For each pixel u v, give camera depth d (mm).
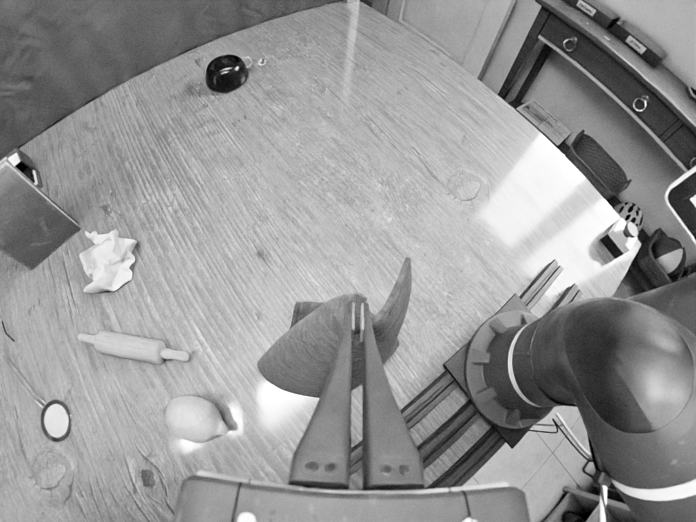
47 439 405
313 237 619
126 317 521
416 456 115
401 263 613
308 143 712
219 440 458
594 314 243
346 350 170
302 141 713
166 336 518
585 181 761
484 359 491
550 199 717
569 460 1081
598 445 200
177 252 583
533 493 1023
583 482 1038
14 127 613
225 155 682
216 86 739
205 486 90
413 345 553
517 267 632
